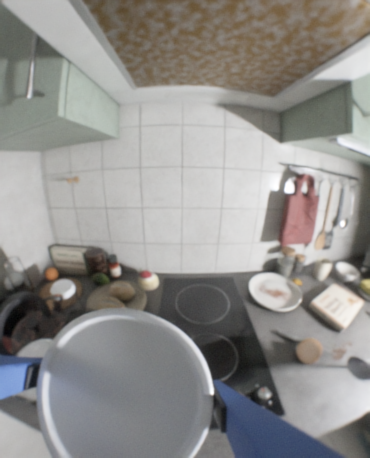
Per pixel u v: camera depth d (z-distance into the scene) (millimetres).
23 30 142
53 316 277
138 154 543
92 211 607
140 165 554
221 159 545
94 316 58
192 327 409
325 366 220
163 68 281
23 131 238
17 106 202
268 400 187
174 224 619
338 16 74
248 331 379
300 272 624
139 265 678
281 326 380
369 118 196
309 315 392
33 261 509
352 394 137
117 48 194
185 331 396
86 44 162
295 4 82
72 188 578
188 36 177
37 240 543
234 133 516
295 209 522
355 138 232
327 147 398
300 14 92
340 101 220
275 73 252
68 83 215
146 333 56
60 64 184
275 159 539
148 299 524
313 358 234
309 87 260
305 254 663
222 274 664
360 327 278
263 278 605
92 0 88
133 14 123
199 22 143
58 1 74
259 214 604
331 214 600
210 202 592
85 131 362
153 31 162
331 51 131
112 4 100
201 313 460
